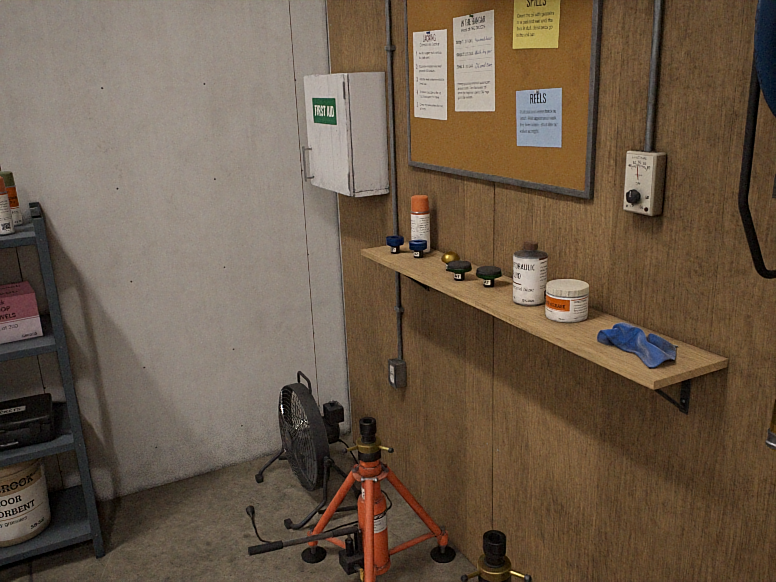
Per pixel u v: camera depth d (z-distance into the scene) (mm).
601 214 1786
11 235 2488
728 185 1450
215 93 3024
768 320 1421
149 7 2827
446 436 2724
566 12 1759
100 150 2872
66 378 2623
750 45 1356
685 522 1709
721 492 1597
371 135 2707
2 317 2583
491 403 2396
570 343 1638
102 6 2750
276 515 3082
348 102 2636
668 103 1547
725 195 1460
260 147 3171
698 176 1510
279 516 3075
